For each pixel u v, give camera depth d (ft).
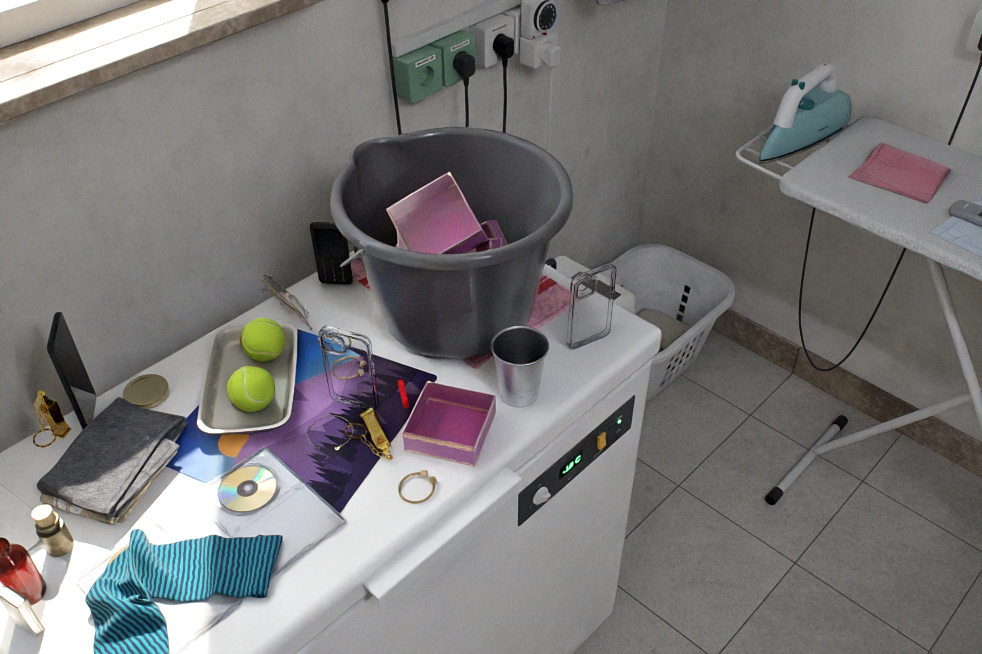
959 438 7.519
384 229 4.805
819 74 6.025
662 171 8.460
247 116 5.016
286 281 5.823
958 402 6.439
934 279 5.890
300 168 5.471
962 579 6.832
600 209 8.292
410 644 4.357
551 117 7.090
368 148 4.647
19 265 4.432
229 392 4.242
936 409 6.602
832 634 6.511
